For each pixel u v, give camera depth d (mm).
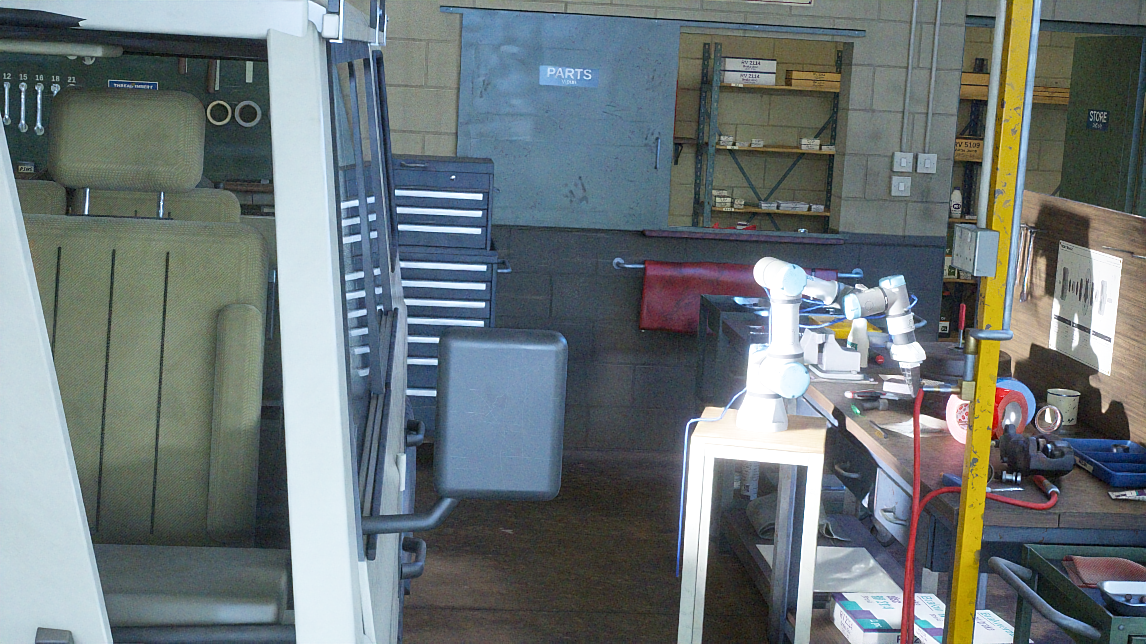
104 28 1967
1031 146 10995
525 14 7397
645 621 5419
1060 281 4606
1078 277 4483
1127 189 8003
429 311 7095
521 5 7421
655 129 7535
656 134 7539
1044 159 11016
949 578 3573
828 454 4628
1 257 1120
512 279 7611
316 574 1748
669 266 7544
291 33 1983
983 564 3739
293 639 1741
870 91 7614
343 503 1785
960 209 10613
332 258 1899
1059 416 4254
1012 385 4231
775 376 4099
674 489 7111
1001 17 3285
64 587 1435
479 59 7418
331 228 1918
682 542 6333
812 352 4854
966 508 3429
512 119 7474
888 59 7597
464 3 7398
